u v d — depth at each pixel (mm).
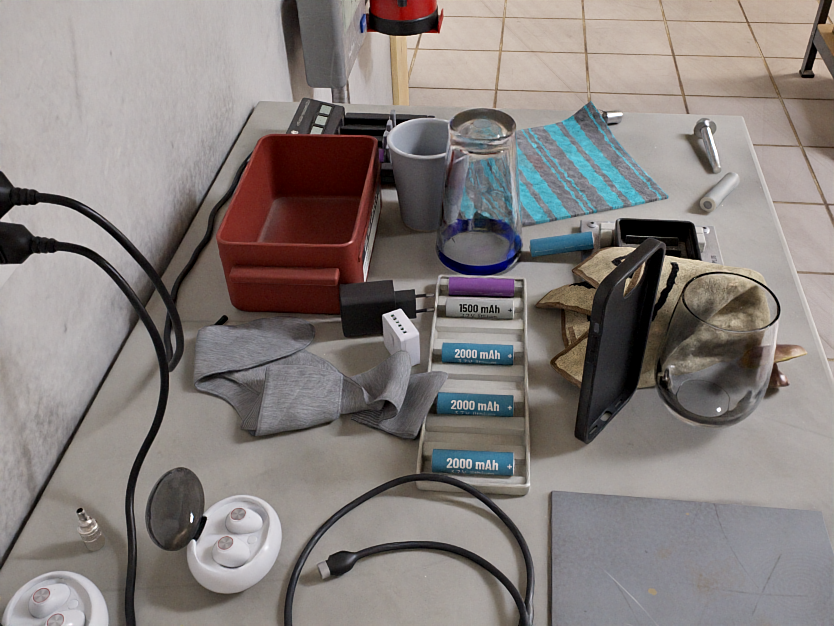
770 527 619
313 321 808
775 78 2809
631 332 674
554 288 836
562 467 670
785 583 585
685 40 3051
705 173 986
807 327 784
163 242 886
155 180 858
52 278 676
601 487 654
